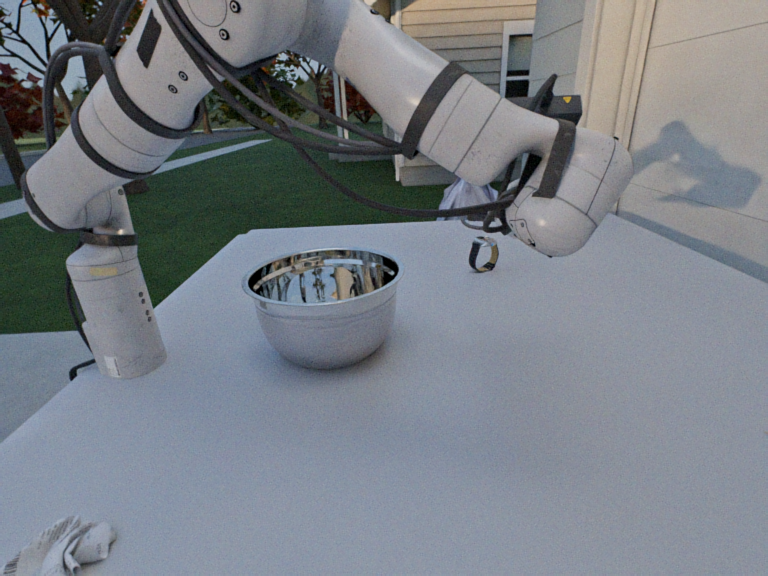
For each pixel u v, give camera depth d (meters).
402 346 0.720
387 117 0.349
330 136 0.355
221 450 0.515
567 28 1.717
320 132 0.354
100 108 0.409
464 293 0.910
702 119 1.236
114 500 0.454
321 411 0.573
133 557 0.393
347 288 0.802
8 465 0.509
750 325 0.728
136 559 0.392
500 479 0.455
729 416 0.526
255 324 0.822
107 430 0.558
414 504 0.431
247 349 0.735
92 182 0.485
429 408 0.568
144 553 0.397
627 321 0.762
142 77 0.368
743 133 1.105
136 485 0.471
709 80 1.203
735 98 1.120
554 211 0.325
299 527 0.414
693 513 0.407
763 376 0.597
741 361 0.632
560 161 0.318
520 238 0.358
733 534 0.386
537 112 0.498
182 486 0.467
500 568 0.368
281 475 0.475
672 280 0.920
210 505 0.442
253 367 0.682
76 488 0.472
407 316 0.823
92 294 0.606
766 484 0.433
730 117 1.139
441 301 0.878
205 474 0.481
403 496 0.441
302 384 0.632
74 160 0.468
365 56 0.344
